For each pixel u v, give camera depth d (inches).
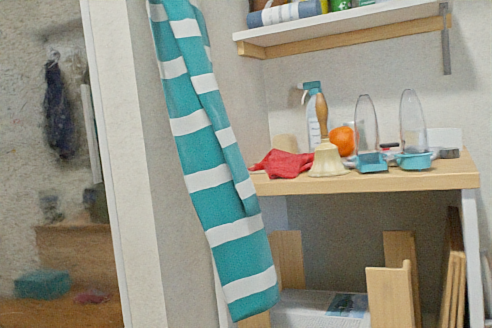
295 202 53.23
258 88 51.05
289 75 51.65
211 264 38.40
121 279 33.73
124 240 32.65
